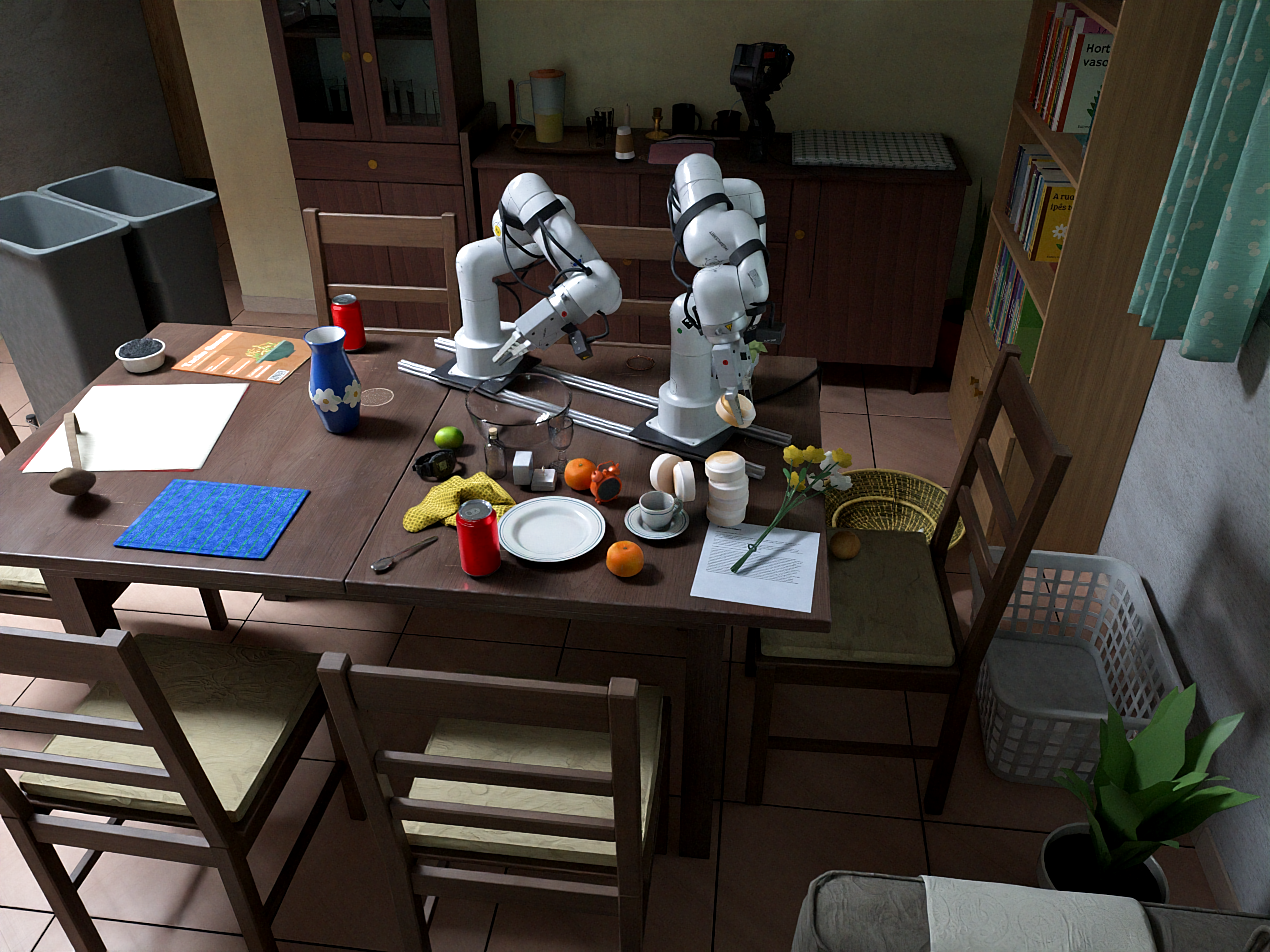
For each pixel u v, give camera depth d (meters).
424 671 1.278
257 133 3.903
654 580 1.681
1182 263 1.982
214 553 1.736
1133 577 2.450
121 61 4.781
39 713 1.473
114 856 2.124
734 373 1.686
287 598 2.789
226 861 1.650
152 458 1.988
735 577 1.687
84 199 3.105
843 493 3.066
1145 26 2.099
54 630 2.697
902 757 2.117
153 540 1.766
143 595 2.812
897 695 2.495
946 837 2.157
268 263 4.209
